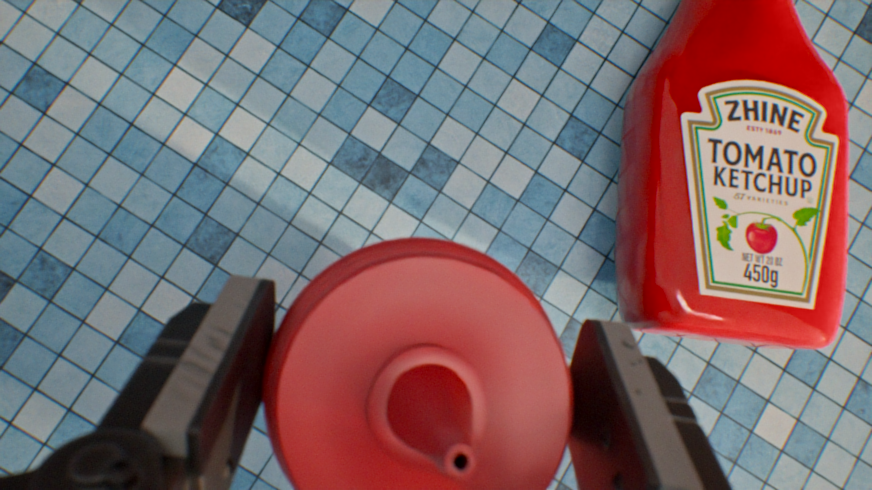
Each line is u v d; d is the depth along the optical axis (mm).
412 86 274
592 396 100
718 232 228
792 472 272
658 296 227
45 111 259
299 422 91
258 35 270
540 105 278
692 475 78
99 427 77
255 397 103
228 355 86
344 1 275
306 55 271
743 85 239
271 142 266
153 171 261
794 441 274
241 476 252
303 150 267
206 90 266
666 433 84
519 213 273
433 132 273
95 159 259
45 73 261
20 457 245
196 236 259
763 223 231
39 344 250
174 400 77
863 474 275
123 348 253
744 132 236
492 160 274
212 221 261
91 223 256
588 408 101
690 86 238
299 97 269
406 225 268
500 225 271
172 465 74
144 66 264
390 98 273
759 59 243
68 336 251
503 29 280
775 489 271
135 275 256
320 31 273
